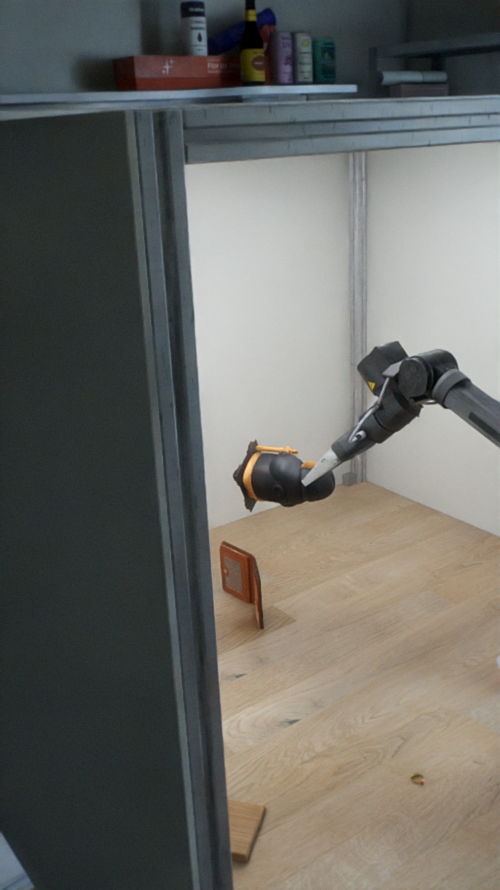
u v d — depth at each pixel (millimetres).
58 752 840
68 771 828
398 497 2138
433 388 1251
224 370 1922
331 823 1157
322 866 1091
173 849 649
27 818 1017
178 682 575
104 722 708
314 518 2047
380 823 1153
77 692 746
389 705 1385
